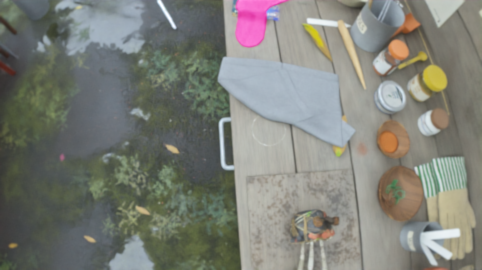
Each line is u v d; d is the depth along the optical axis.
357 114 0.575
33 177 1.356
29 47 1.609
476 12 0.438
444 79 0.510
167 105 1.488
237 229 1.316
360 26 0.577
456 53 0.535
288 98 0.575
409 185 0.515
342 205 0.512
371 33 0.560
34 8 1.566
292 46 0.618
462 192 0.495
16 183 1.341
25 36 1.639
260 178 0.525
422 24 0.650
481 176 0.482
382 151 0.520
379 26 0.527
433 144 0.559
